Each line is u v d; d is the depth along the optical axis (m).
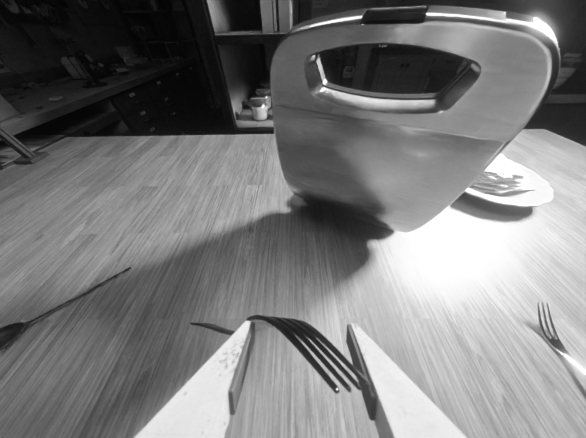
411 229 0.278
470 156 0.158
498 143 0.145
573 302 0.275
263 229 0.382
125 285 0.305
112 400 0.212
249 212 0.417
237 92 0.964
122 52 1.937
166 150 0.629
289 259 0.333
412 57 2.526
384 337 0.249
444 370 0.225
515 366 0.226
